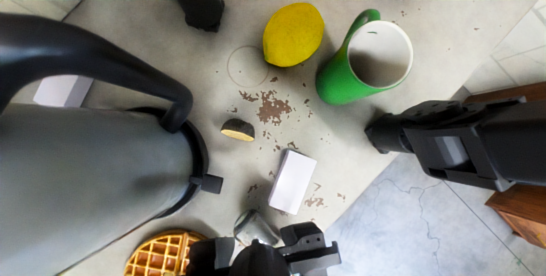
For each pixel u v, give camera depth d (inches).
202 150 8.91
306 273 6.15
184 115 7.19
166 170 6.32
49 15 8.74
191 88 9.70
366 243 46.93
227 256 7.27
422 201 47.49
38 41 2.17
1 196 2.44
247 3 9.78
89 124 4.36
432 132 5.49
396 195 47.14
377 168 10.23
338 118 10.09
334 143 10.10
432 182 47.56
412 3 10.21
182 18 9.63
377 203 46.92
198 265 5.76
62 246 3.24
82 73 2.82
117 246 9.62
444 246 47.96
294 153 9.17
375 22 6.29
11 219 2.50
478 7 10.40
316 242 6.02
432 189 47.58
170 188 6.69
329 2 9.98
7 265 2.49
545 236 39.40
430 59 10.30
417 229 47.53
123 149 4.77
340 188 10.15
